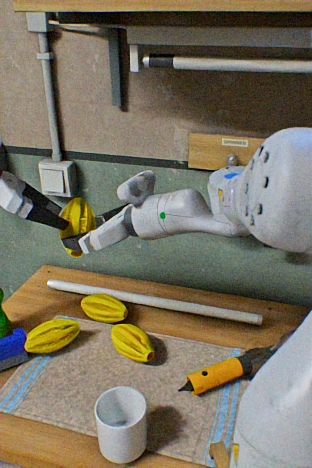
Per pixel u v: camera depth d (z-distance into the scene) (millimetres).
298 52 890
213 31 735
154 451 769
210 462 748
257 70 764
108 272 1296
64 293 1206
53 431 810
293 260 1108
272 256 1119
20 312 1130
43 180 1158
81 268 1318
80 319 1096
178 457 757
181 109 1011
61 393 883
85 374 930
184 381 914
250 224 323
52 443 787
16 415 838
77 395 879
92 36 992
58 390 890
